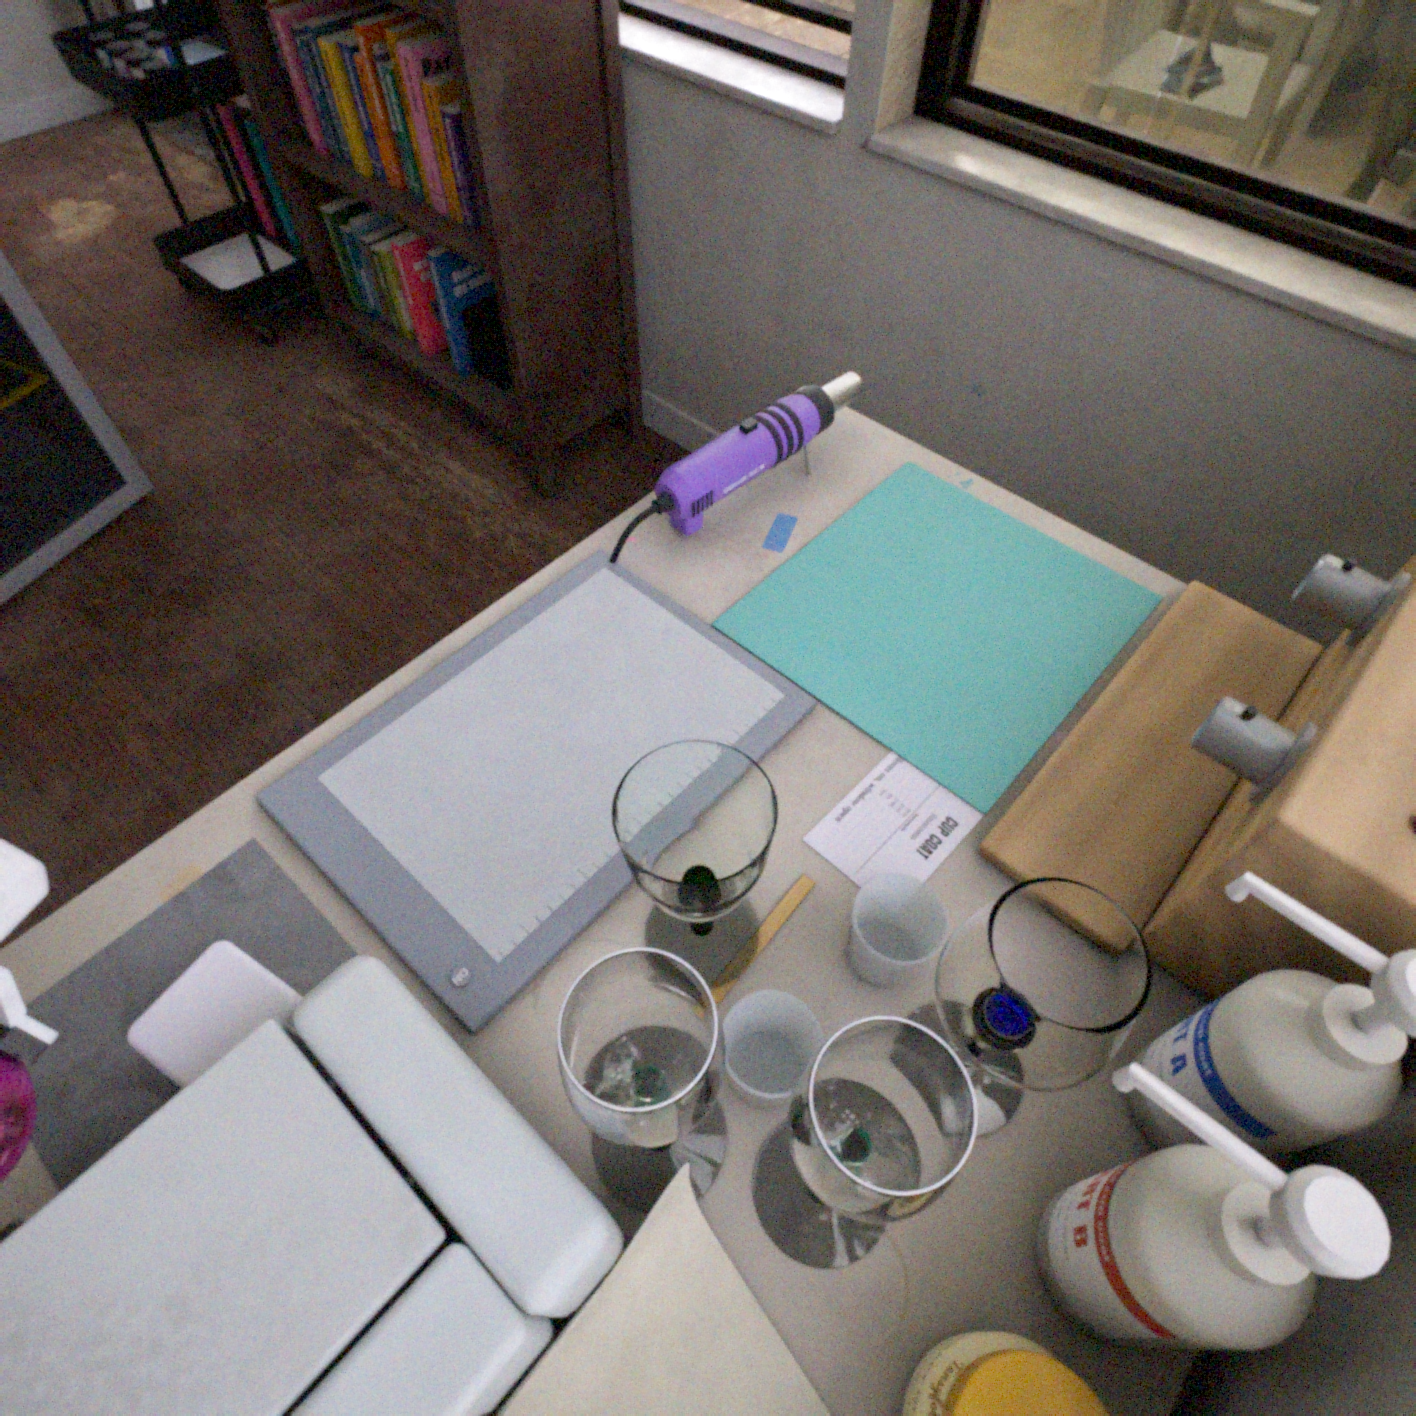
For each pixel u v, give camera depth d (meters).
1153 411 1.215
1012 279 1.238
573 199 1.509
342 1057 0.371
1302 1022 0.374
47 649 1.629
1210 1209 0.329
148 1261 0.328
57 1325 0.316
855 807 0.596
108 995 0.518
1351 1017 0.361
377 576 1.745
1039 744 0.625
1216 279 1.049
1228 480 1.203
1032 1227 0.454
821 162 1.329
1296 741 0.461
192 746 1.509
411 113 1.484
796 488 0.784
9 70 2.771
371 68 1.476
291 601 1.704
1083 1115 0.485
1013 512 0.769
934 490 0.782
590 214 1.554
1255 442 1.149
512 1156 0.349
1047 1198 0.462
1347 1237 0.276
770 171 1.400
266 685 1.586
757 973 0.530
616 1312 0.425
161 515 1.841
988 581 0.717
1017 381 1.329
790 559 0.729
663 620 0.680
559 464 1.948
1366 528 1.120
